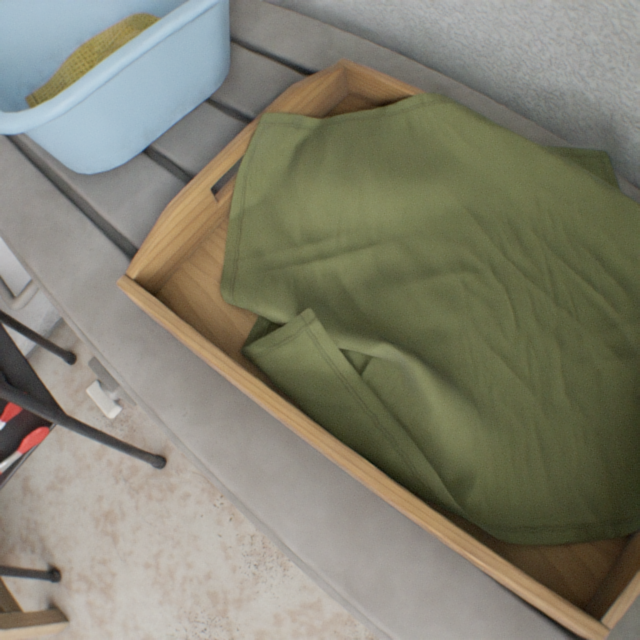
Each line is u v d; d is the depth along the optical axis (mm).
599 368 351
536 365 359
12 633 672
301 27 551
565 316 369
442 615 312
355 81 461
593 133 489
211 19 434
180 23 390
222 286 409
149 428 961
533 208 402
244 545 858
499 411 349
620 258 377
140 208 473
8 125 367
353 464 316
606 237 380
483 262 395
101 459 948
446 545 327
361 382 366
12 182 520
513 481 331
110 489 923
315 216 423
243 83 523
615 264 379
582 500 318
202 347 359
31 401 591
